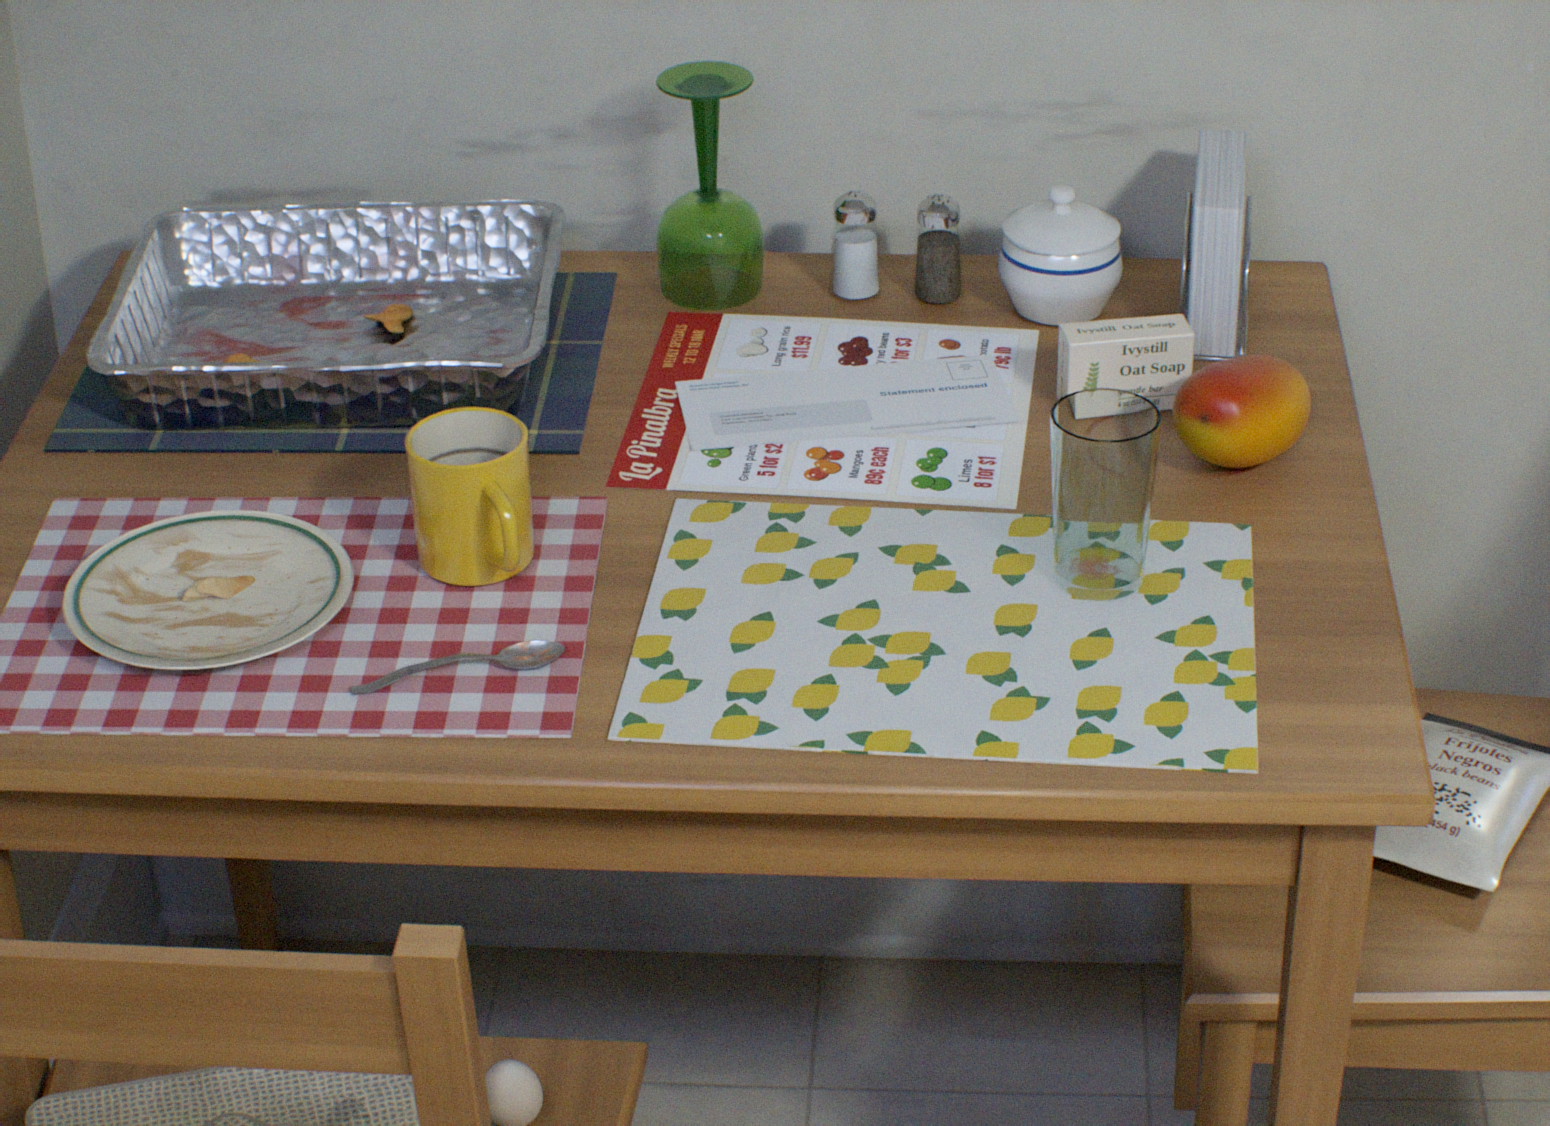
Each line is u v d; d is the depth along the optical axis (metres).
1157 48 2.337
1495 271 2.418
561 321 2.316
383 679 1.888
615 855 1.884
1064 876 1.867
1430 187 2.383
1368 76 2.335
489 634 1.942
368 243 2.360
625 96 2.393
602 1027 2.749
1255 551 2.012
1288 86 2.346
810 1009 2.764
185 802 1.887
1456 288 2.430
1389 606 1.950
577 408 2.196
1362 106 2.350
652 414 2.191
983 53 2.351
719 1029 2.743
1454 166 2.371
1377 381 2.482
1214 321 2.225
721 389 2.217
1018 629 1.932
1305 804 1.778
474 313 2.325
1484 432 2.500
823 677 1.891
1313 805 1.778
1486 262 2.415
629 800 1.812
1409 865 2.160
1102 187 2.406
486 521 1.960
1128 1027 2.730
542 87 2.394
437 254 2.362
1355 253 2.420
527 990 2.796
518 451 1.954
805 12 2.343
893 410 2.184
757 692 1.878
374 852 1.897
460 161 2.435
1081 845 1.853
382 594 1.986
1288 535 2.029
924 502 2.075
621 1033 2.741
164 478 2.131
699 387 2.220
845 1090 2.667
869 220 2.302
